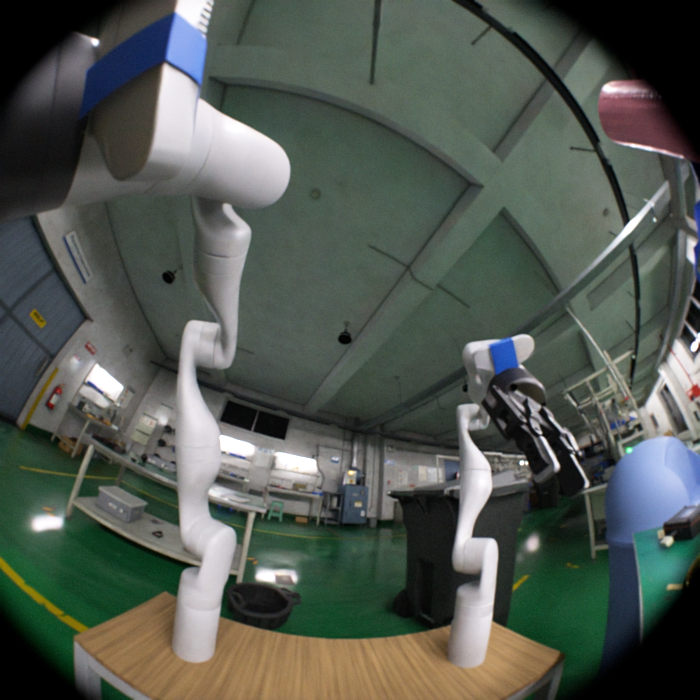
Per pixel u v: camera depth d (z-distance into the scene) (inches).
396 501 205.51
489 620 5.11
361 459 230.79
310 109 37.09
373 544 104.06
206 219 5.95
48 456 33.56
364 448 240.89
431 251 69.64
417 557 34.68
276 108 36.28
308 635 19.94
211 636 4.67
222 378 199.34
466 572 9.42
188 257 79.80
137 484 88.14
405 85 26.14
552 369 122.65
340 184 60.58
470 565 9.36
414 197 60.04
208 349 12.15
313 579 49.91
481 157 34.76
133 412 148.50
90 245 57.48
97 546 18.15
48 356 50.84
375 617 27.84
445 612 18.21
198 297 102.25
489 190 42.48
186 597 5.94
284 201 67.78
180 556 31.40
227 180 3.81
